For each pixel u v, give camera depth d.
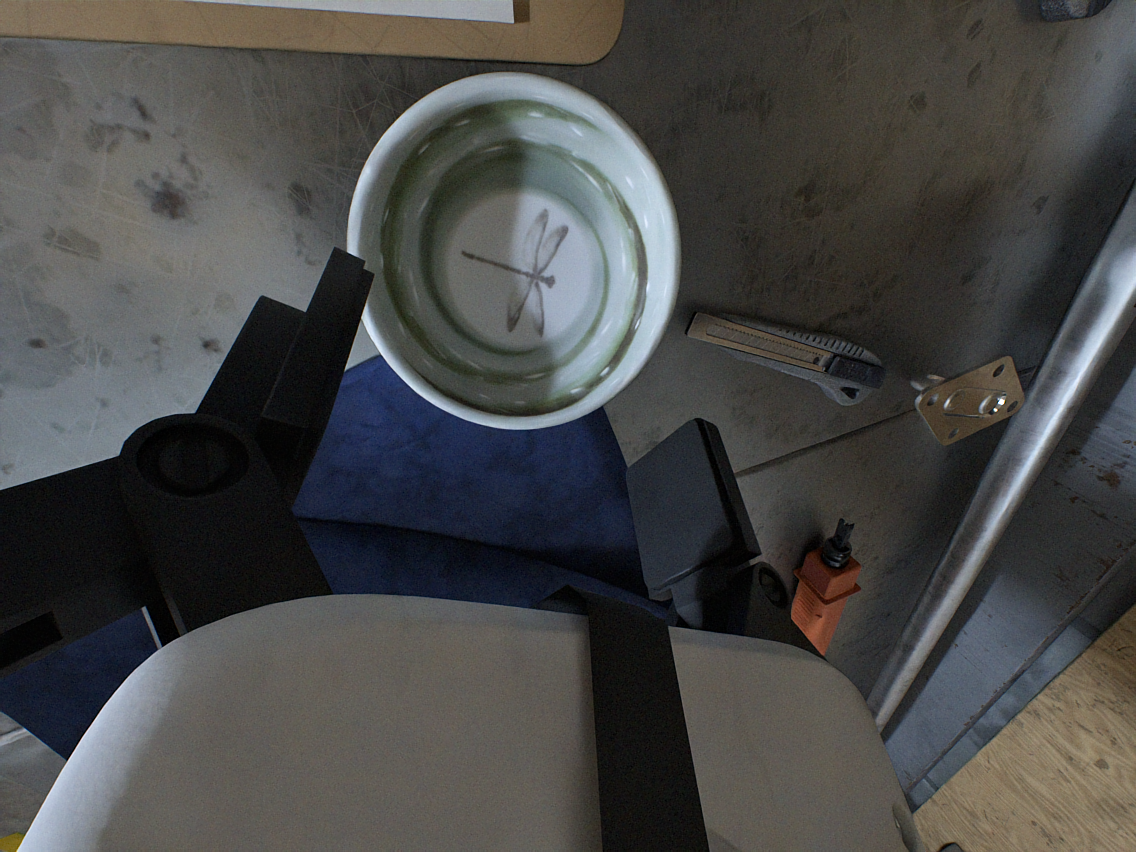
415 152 0.118
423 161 0.122
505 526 0.216
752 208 0.176
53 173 0.108
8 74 0.098
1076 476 0.369
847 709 0.070
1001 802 0.535
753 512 0.288
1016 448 0.312
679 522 0.117
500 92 0.114
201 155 0.115
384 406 0.165
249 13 0.104
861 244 0.204
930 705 0.582
